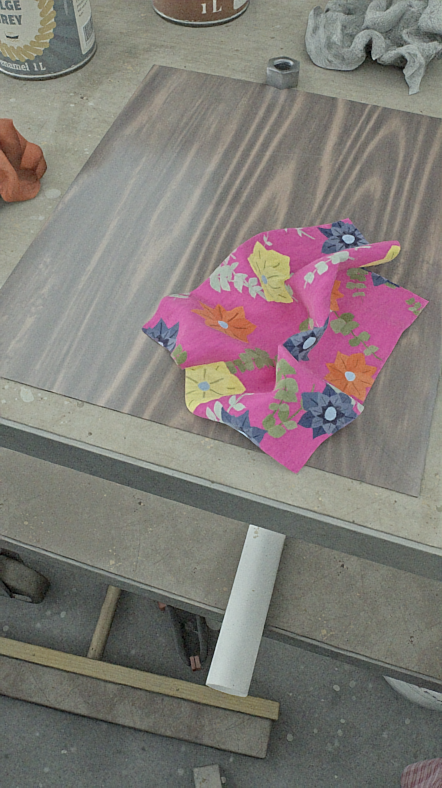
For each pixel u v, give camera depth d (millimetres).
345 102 586
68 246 488
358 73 615
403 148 550
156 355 433
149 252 484
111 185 525
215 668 591
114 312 453
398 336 433
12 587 979
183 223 501
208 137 558
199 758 953
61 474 737
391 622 648
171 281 469
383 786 931
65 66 606
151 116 575
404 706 990
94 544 693
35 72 602
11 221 506
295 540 695
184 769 945
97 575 688
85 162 544
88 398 415
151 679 968
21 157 527
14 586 973
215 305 454
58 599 1082
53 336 442
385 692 1001
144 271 474
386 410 410
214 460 393
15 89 603
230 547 691
